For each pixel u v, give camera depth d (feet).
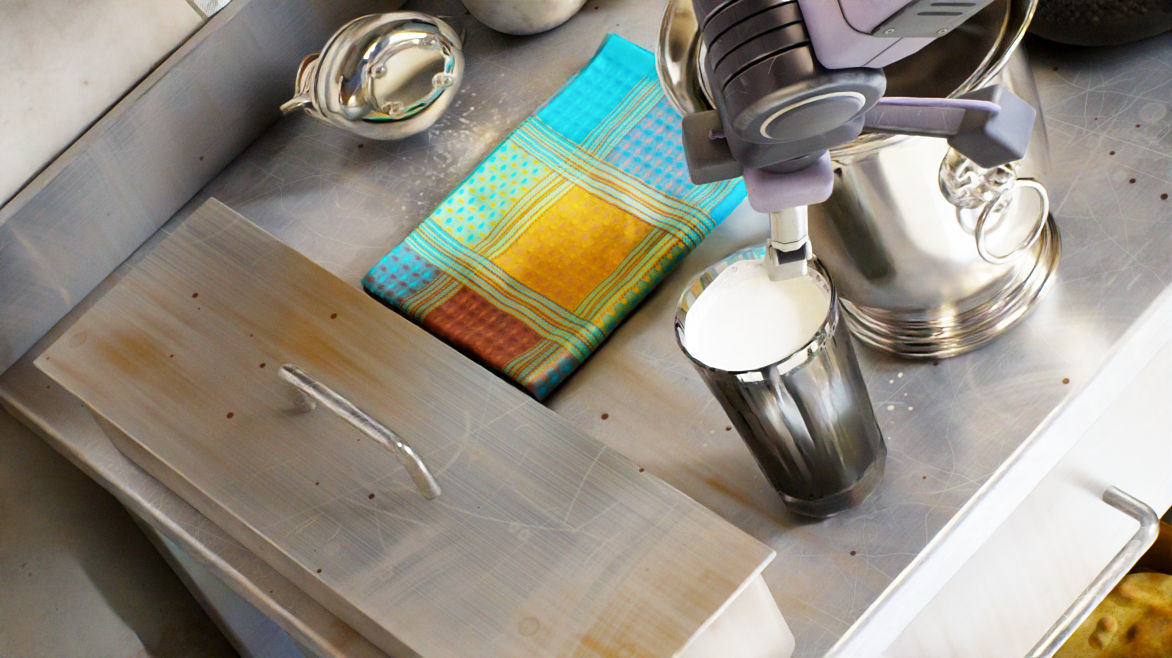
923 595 4.820
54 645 6.350
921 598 4.819
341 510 4.913
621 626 4.543
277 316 5.281
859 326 5.120
